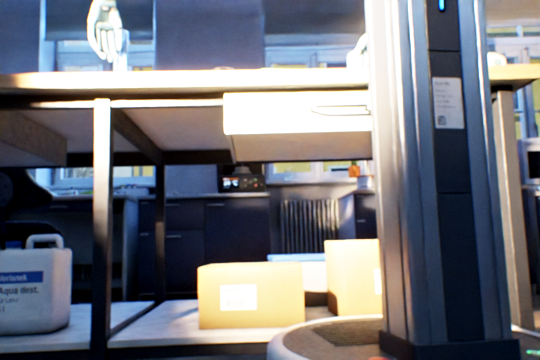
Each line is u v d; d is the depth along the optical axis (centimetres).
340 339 80.2
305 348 74.8
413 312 63.5
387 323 71.4
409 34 68.7
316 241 414.8
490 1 443.5
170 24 429.5
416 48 68.2
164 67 424.5
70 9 432.3
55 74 115.4
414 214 64.9
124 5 434.1
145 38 430.2
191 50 427.0
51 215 396.7
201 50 427.3
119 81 115.6
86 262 392.7
